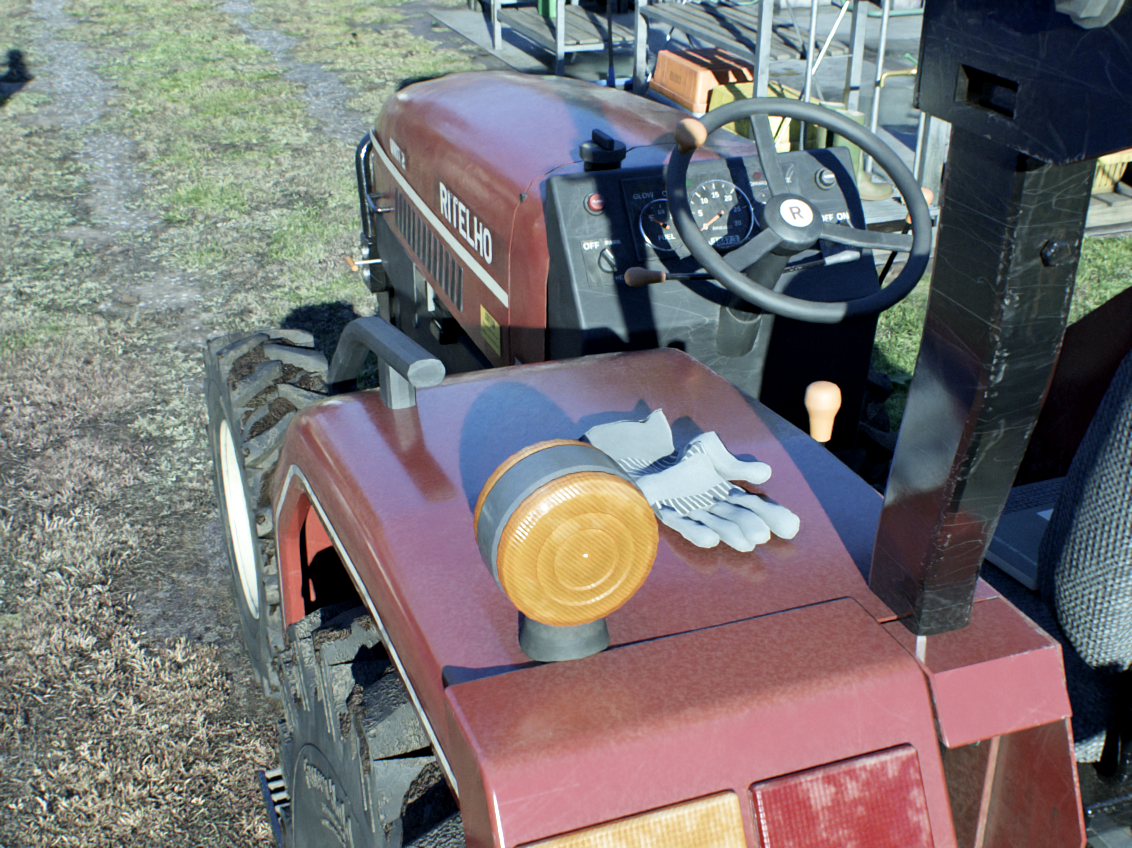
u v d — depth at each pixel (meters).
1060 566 1.294
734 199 2.308
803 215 2.065
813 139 6.536
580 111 2.697
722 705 0.985
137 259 5.713
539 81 3.055
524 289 2.381
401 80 8.593
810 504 1.245
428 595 1.123
